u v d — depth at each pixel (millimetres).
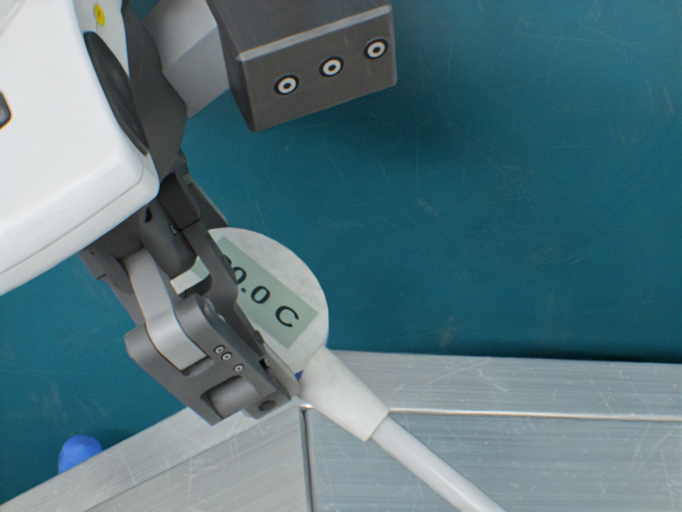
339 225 732
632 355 838
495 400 627
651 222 752
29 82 317
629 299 799
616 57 664
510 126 691
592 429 626
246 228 728
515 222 743
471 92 673
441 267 764
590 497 599
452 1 631
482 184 719
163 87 392
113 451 668
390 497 581
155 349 395
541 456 610
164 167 396
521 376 640
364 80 395
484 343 816
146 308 401
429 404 619
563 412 630
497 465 602
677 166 722
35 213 310
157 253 407
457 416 618
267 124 394
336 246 744
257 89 382
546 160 711
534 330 811
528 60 661
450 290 779
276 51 373
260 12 380
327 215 726
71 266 737
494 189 723
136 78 377
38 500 682
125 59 347
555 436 619
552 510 591
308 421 601
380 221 733
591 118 692
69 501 667
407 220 734
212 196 708
